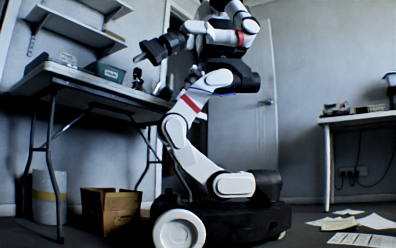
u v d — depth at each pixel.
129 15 2.157
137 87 1.430
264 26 2.834
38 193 1.165
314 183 2.368
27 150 1.343
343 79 2.353
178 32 0.975
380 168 1.999
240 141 2.786
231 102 2.928
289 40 2.766
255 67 2.826
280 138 2.664
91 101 1.385
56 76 0.976
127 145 2.044
